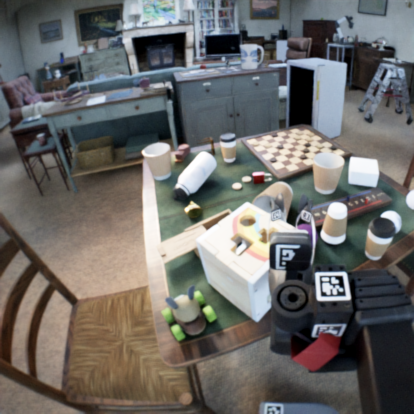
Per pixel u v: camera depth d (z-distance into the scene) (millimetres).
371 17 4650
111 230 1480
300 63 2543
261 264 396
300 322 199
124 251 1332
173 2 5307
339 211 578
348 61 5288
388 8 4216
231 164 983
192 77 1997
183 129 2239
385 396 111
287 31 7558
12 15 3782
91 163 1870
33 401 408
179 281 498
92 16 4961
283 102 3070
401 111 3635
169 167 882
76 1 4642
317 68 2359
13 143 2624
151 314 622
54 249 1230
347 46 4442
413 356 135
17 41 4115
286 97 3061
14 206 1510
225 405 635
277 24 7326
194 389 509
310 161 984
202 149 1097
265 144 1103
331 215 583
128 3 4870
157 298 450
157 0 5123
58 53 4854
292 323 198
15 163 2144
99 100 1741
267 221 495
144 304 651
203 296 468
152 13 5175
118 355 480
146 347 521
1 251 397
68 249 1258
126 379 418
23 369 511
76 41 4990
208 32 6223
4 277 910
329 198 788
